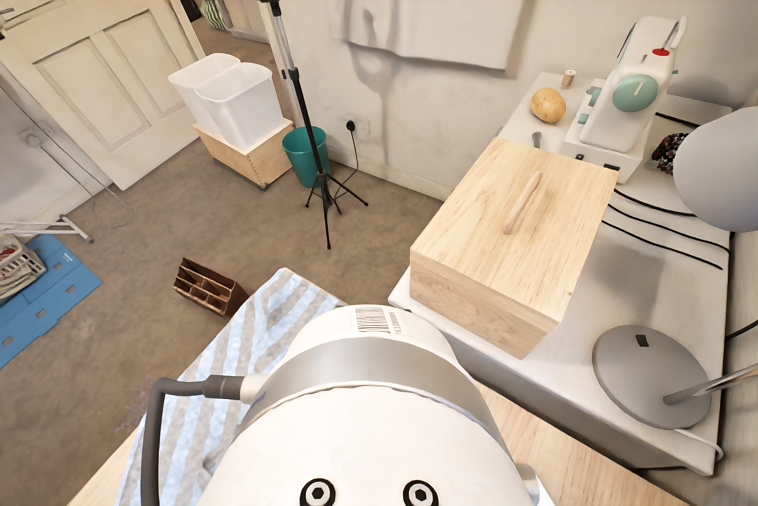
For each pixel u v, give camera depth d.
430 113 1.392
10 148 1.668
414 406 0.064
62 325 1.497
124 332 1.441
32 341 1.459
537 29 0.966
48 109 1.600
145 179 2.120
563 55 0.975
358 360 0.077
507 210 0.484
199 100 1.676
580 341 0.510
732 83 0.804
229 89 1.734
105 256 1.736
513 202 0.493
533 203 0.487
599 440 0.550
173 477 0.440
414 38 1.131
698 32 0.776
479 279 0.419
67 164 1.906
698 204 0.331
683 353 0.469
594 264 0.590
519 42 1.017
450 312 0.529
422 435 0.057
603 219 0.648
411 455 0.052
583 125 0.722
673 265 0.572
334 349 0.083
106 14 1.651
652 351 0.471
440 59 1.149
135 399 1.255
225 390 0.116
